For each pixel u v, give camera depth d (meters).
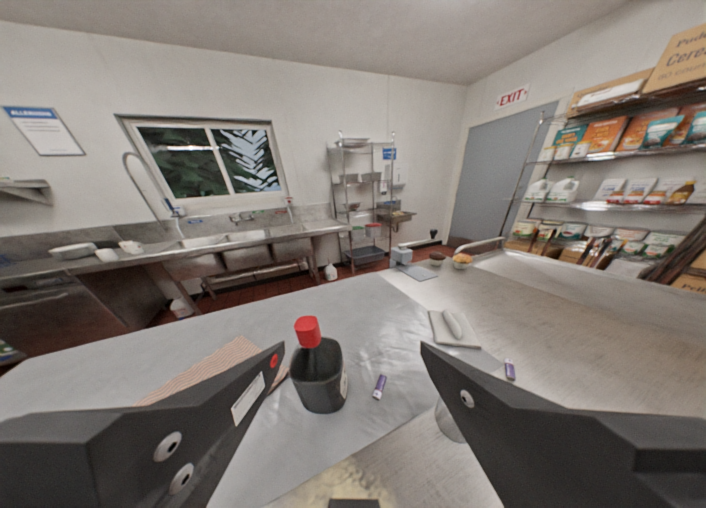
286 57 1.631
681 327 0.540
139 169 1.623
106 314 1.444
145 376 0.426
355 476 0.257
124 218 1.723
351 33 1.427
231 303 2.140
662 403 0.309
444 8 1.278
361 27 1.380
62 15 1.127
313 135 2.001
